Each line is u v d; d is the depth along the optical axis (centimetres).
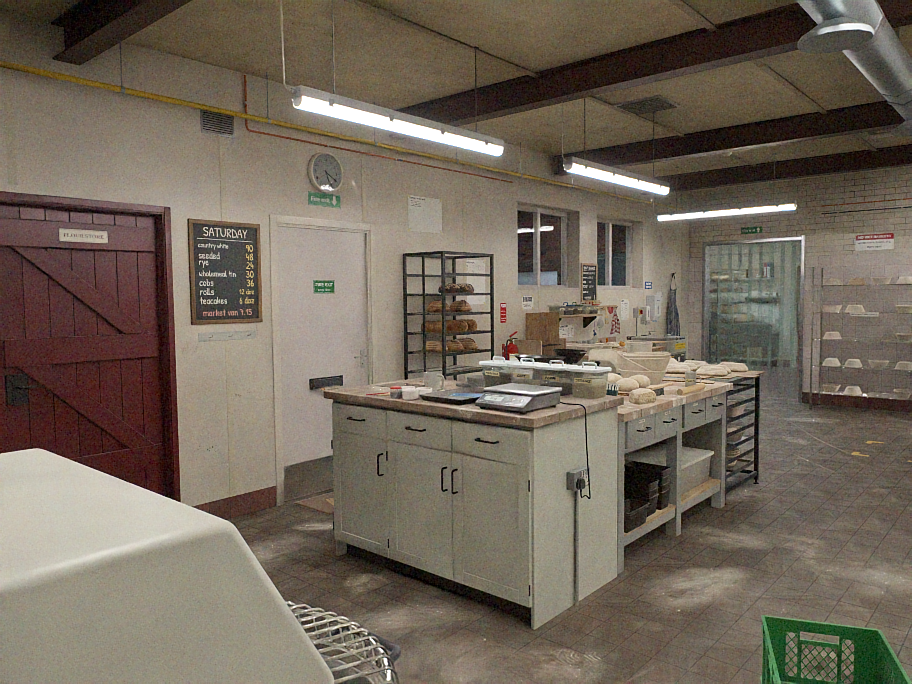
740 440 528.1
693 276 1021.8
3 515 73.2
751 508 477.0
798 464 598.0
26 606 57.2
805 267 920.7
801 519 452.8
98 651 61.6
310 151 505.8
